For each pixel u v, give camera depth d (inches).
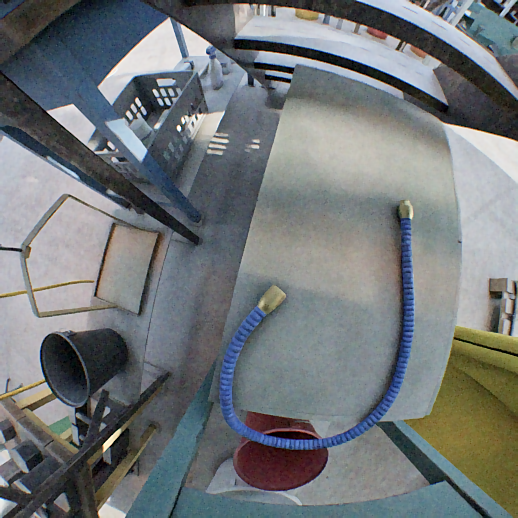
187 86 20.30
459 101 11.15
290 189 10.25
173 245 33.89
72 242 34.09
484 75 4.67
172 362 31.05
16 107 3.42
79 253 33.74
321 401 8.72
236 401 8.77
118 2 4.79
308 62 22.47
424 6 11.38
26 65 3.66
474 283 32.70
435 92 13.08
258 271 9.66
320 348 9.14
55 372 14.04
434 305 9.35
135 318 21.98
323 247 9.82
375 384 8.79
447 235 9.96
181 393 30.22
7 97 2.83
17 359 29.58
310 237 9.89
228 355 8.38
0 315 31.17
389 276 9.61
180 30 25.12
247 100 38.69
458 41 4.74
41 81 5.06
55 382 13.34
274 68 23.09
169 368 30.88
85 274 33.13
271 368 9.01
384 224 10.01
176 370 30.85
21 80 4.41
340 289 9.53
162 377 30.01
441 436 13.85
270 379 8.93
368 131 10.95
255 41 13.79
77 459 8.31
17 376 28.77
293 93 11.37
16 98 3.22
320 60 14.55
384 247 9.83
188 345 31.53
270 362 9.05
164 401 29.89
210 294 32.75
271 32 13.91
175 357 31.19
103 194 27.29
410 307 8.75
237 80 30.49
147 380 30.44
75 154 7.63
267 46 14.21
